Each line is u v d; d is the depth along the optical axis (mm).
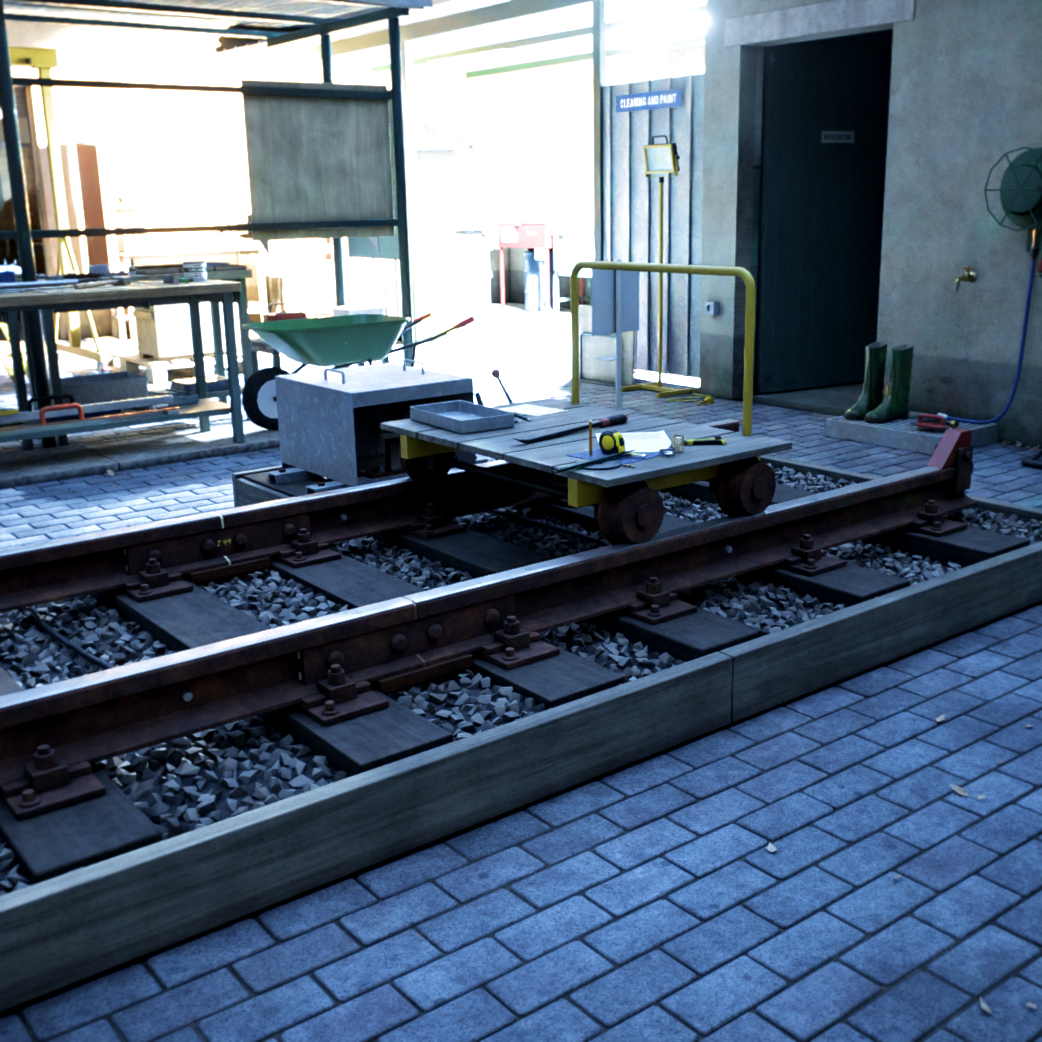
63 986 1962
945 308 6168
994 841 2351
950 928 2076
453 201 13880
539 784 2535
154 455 5935
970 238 5992
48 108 8302
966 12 5806
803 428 6488
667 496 4709
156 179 11816
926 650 3331
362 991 1947
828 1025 1845
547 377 8531
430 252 10526
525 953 2033
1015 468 5464
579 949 2038
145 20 11074
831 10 6394
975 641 3387
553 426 3830
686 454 3371
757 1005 1898
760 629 3055
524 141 13911
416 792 2336
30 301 5396
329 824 2225
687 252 7805
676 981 1950
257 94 6572
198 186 12065
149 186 11768
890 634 3230
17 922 1894
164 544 3512
